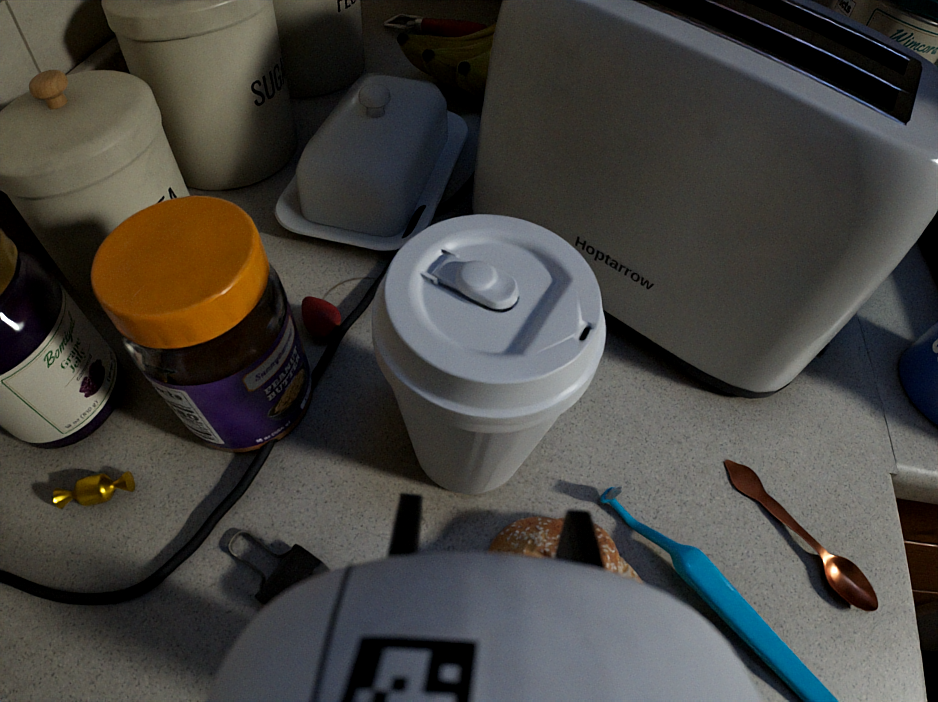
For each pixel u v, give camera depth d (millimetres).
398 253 201
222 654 231
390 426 308
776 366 298
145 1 295
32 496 263
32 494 263
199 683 222
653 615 58
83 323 266
